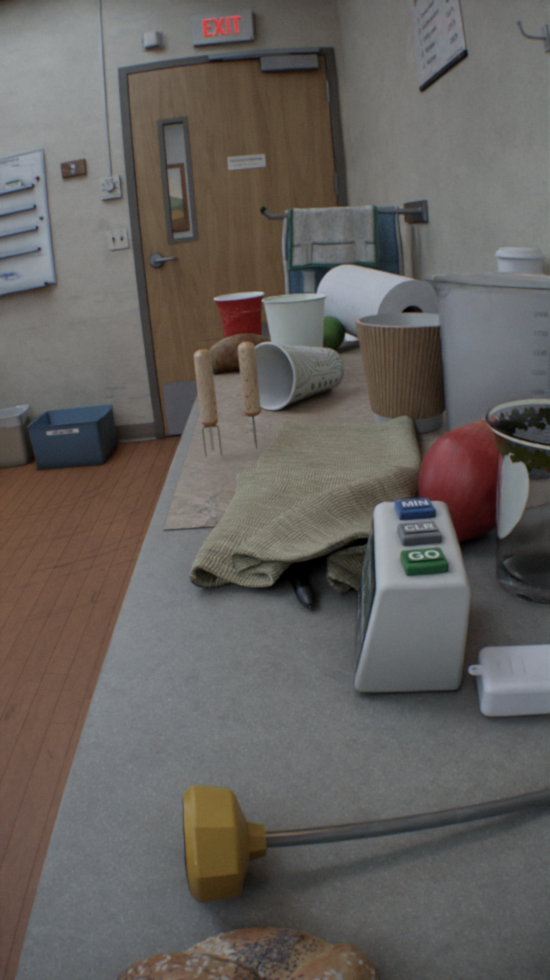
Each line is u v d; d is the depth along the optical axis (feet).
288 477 1.600
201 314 11.077
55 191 10.086
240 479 1.656
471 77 3.878
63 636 6.205
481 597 1.170
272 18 8.876
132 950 0.558
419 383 1.966
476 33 3.528
